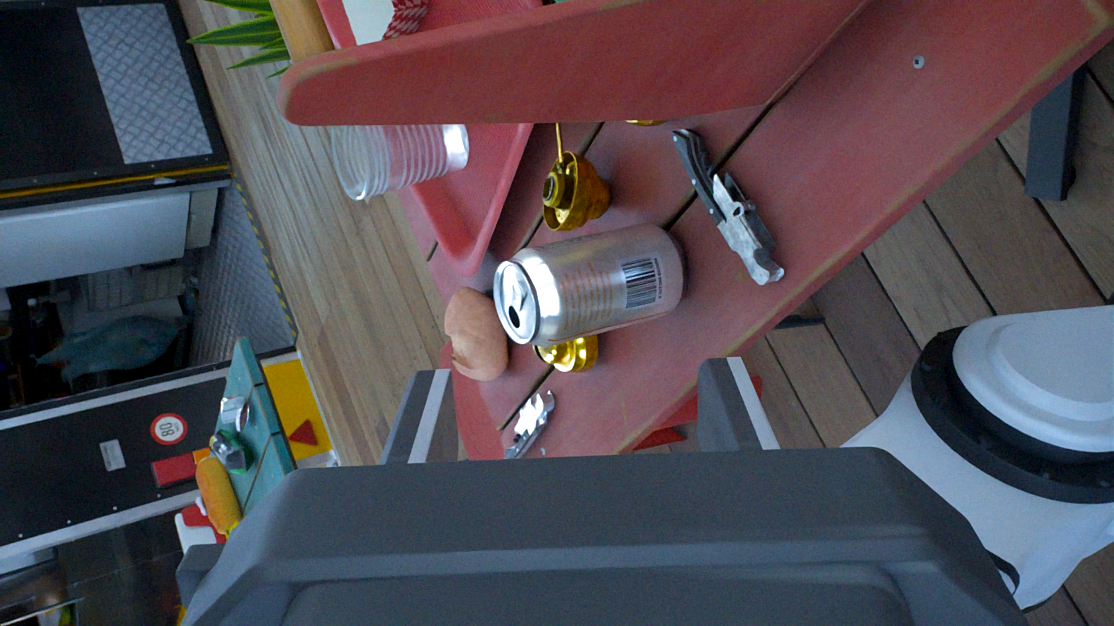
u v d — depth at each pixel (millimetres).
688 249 706
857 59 551
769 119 615
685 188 695
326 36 423
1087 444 612
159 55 4656
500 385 1008
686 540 142
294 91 407
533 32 433
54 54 4471
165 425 4058
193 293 5876
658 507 149
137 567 4458
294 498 155
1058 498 619
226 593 145
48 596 4302
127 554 4235
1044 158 1260
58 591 4297
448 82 444
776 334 1778
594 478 156
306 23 420
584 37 453
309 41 418
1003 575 570
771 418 1836
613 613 134
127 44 4614
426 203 1011
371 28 1006
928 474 619
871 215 564
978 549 156
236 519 2221
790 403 1785
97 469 3900
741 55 531
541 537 144
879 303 1569
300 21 420
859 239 577
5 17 4442
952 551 145
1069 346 659
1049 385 626
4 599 4098
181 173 4557
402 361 3357
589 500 151
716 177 647
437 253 1070
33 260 4652
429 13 960
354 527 148
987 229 1386
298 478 160
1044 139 1253
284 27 423
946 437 641
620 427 832
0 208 4239
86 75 4494
